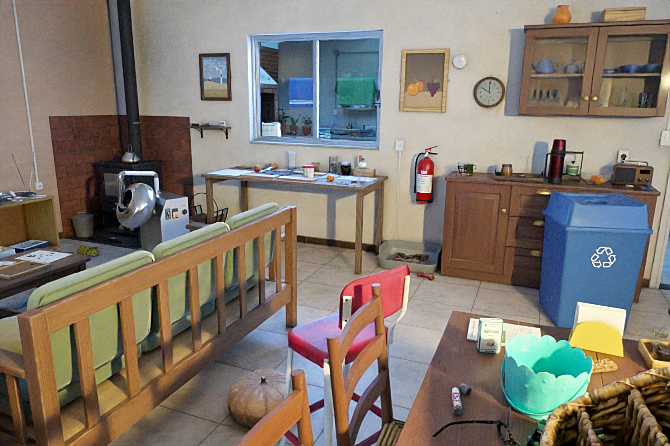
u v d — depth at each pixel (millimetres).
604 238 3038
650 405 857
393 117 4480
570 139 3976
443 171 4416
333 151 4773
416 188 4542
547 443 831
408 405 2393
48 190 4945
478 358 1357
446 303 3617
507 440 1000
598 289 3127
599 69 3556
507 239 3899
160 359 2200
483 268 4021
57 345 1646
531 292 3851
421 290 3860
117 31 5426
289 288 3101
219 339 2424
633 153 3832
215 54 5003
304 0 4555
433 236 4581
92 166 5399
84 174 5316
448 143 4346
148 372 2094
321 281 4022
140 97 5503
